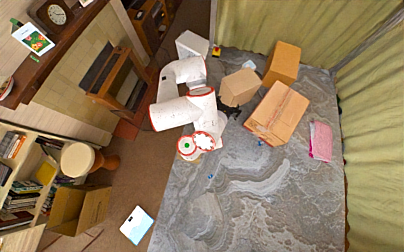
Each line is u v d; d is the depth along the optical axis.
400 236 0.493
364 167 0.757
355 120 0.894
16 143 0.889
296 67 0.962
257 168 0.900
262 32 1.065
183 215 0.804
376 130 0.751
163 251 0.736
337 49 1.024
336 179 0.869
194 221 0.793
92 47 1.188
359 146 0.839
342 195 0.832
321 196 0.834
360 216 0.714
